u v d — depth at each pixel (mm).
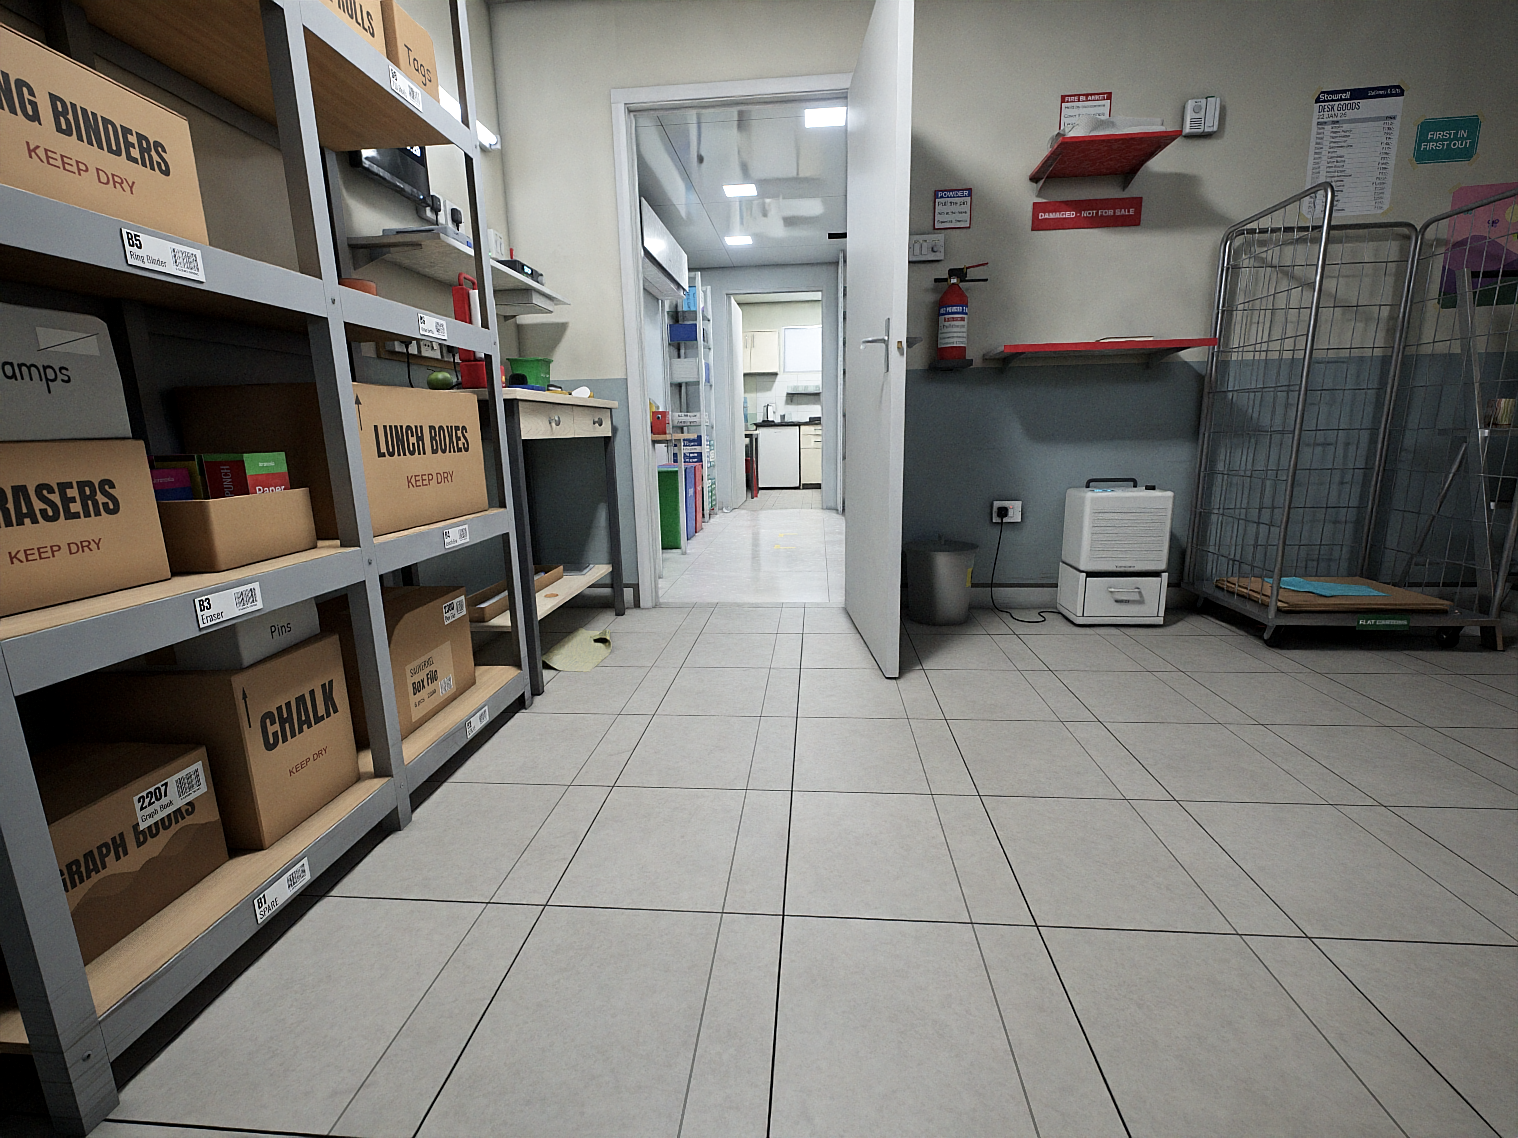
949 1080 841
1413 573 2821
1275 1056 863
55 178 839
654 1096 829
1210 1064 854
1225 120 2547
